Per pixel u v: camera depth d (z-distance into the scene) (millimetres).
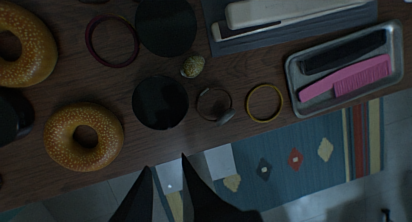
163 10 215
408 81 331
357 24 289
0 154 251
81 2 229
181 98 244
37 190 269
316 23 277
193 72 248
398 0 294
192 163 786
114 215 104
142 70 257
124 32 243
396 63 309
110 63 244
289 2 201
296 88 297
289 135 1163
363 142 1267
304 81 297
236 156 1136
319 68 289
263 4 190
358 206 1395
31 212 939
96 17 222
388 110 1246
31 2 221
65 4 226
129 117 268
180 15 219
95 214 1077
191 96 275
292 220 1322
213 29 243
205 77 272
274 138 1150
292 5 203
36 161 261
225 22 241
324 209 1348
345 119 1203
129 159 281
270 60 282
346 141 1242
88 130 263
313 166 1244
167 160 291
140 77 258
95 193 1049
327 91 307
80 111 226
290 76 290
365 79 307
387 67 310
